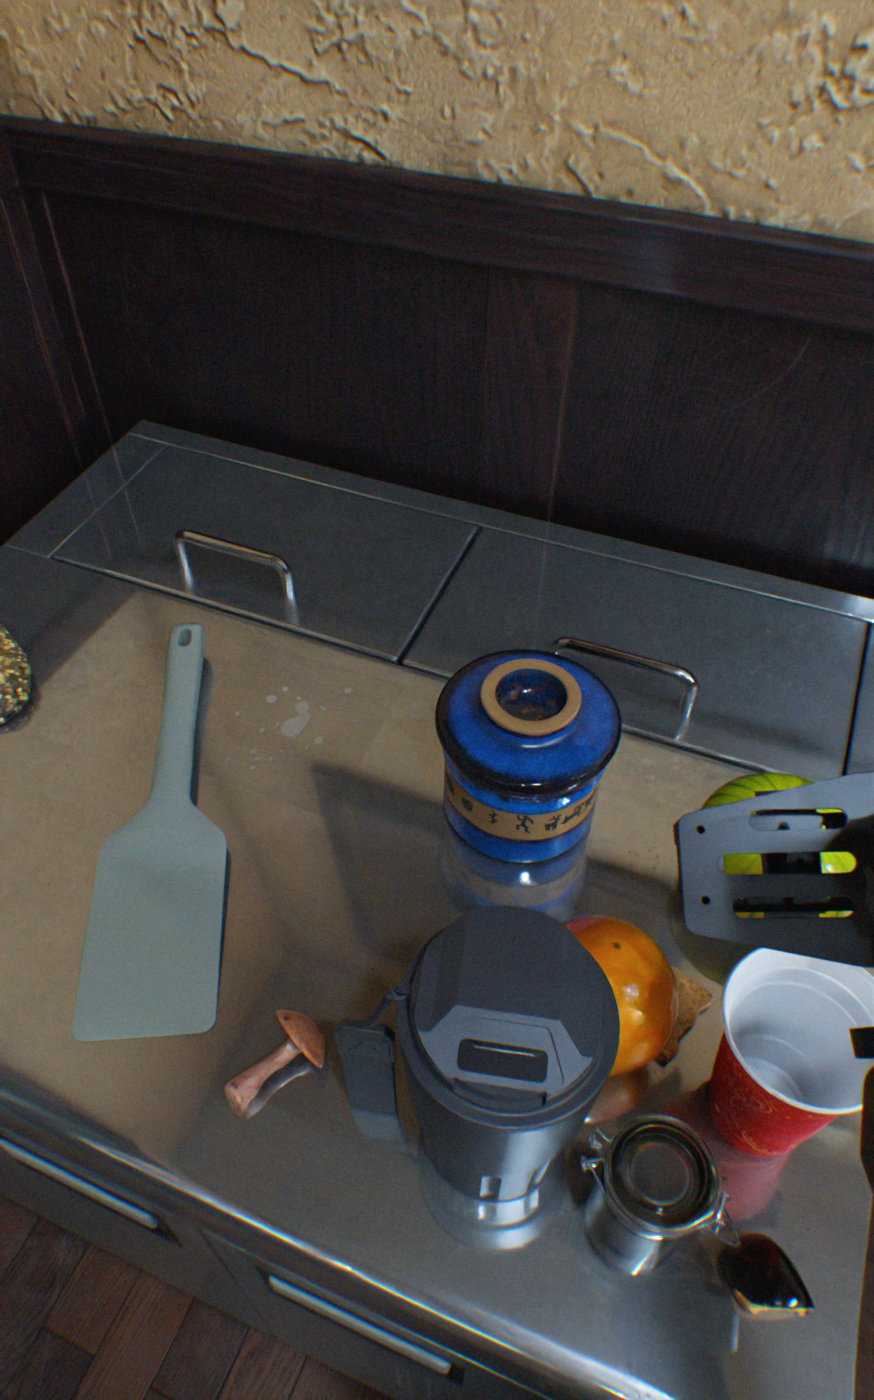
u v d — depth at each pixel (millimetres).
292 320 838
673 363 729
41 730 696
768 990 478
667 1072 528
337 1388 1088
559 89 637
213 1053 537
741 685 716
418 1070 391
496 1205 484
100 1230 956
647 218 654
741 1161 497
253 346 873
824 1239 471
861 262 619
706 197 647
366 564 813
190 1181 494
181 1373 1099
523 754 554
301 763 673
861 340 665
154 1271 1029
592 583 794
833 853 535
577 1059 380
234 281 834
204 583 799
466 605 778
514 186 687
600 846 625
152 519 856
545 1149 409
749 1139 480
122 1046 541
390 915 593
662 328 714
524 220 687
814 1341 443
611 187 667
